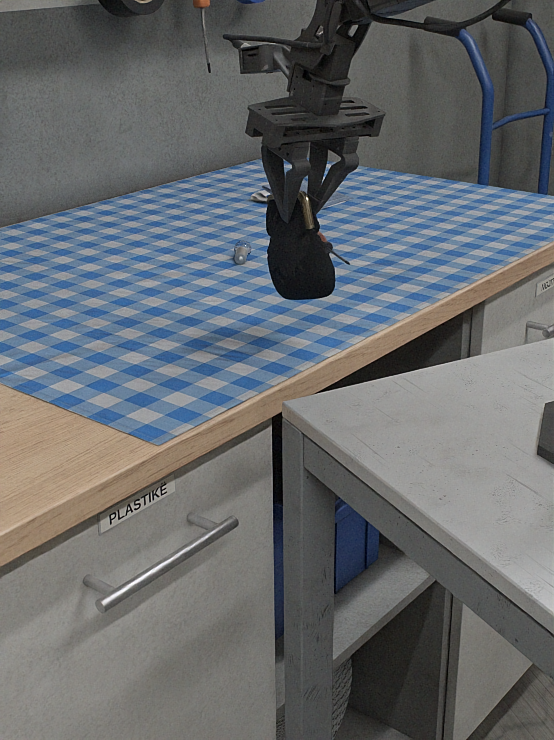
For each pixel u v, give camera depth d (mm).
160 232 1510
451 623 1582
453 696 1628
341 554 1457
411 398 975
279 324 1162
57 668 886
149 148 1753
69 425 937
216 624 1058
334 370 1079
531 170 2720
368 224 1540
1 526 781
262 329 1149
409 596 1476
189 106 1803
